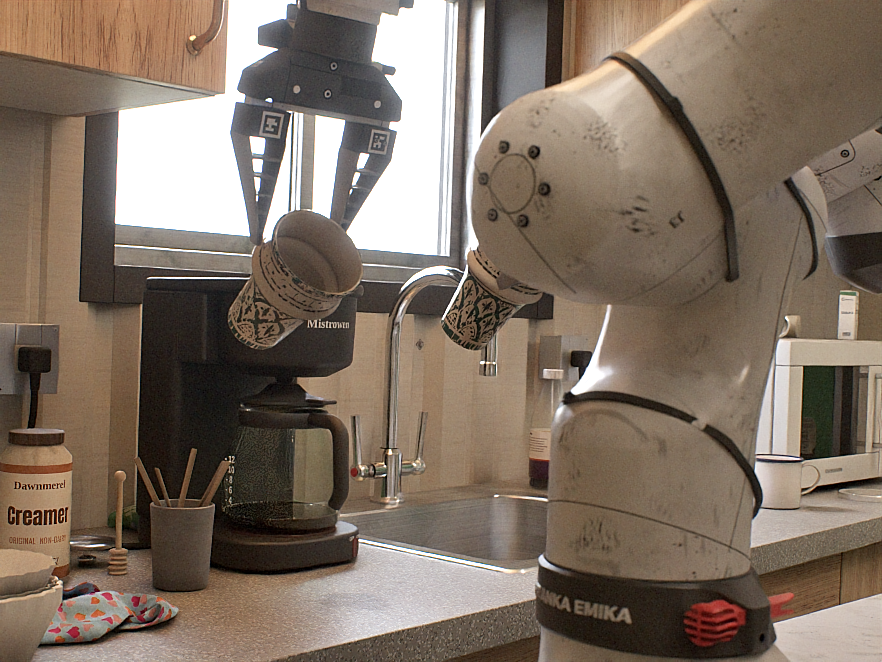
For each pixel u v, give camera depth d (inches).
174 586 49.99
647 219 23.12
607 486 25.26
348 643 43.40
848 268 38.61
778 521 73.89
